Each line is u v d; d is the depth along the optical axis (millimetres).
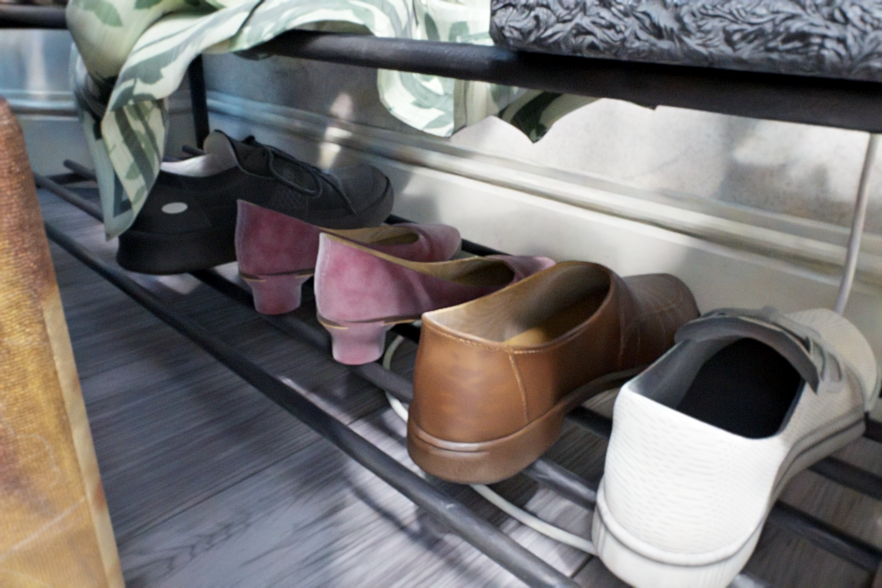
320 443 448
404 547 365
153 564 348
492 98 234
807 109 143
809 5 124
